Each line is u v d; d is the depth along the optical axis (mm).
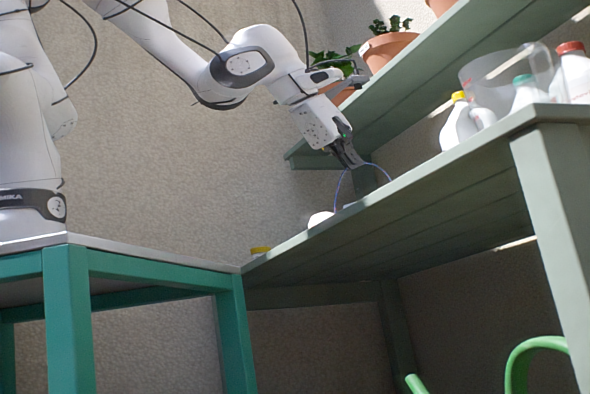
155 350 1705
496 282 1520
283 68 1360
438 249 1434
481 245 1440
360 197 1951
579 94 1035
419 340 1805
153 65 1982
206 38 2066
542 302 1393
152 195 1844
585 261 643
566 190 666
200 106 1980
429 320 1760
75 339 745
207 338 1753
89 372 751
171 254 970
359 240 1237
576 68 1050
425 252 1456
